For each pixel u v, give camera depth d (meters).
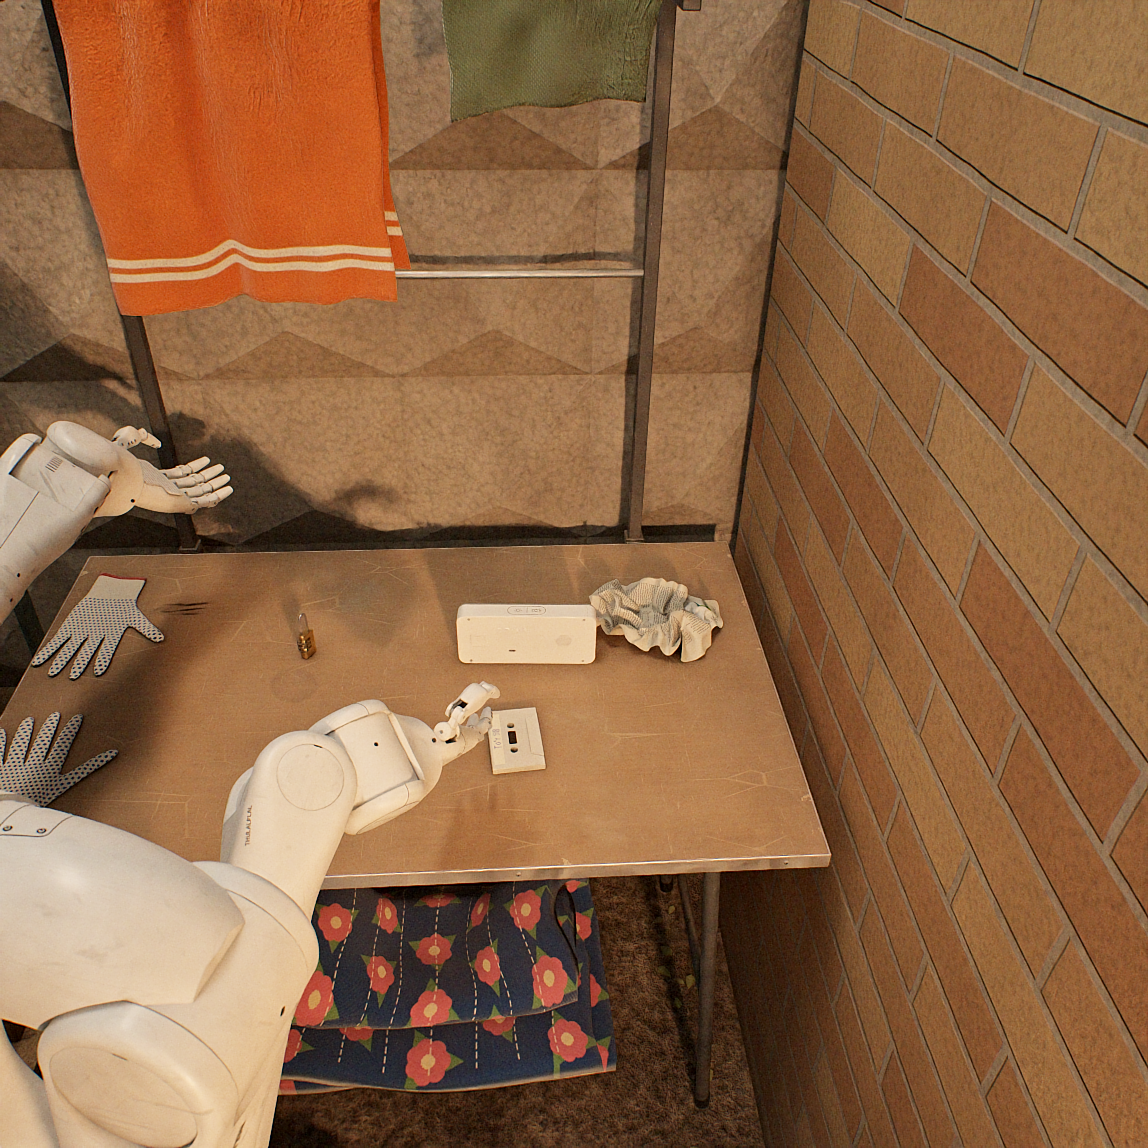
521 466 1.610
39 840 0.470
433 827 1.148
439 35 1.243
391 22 1.244
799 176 1.285
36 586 1.700
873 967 1.089
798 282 1.301
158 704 1.300
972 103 0.812
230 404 1.532
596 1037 1.688
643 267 1.366
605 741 1.262
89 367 1.478
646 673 1.366
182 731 1.263
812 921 1.311
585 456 1.633
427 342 1.489
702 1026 1.500
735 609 1.482
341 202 1.120
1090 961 0.675
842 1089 1.205
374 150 1.085
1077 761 0.684
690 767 1.229
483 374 1.537
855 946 1.146
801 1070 1.380
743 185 1.394
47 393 1.505
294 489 1.602
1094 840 0.666
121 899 0.456
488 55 1.040
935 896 0.923
